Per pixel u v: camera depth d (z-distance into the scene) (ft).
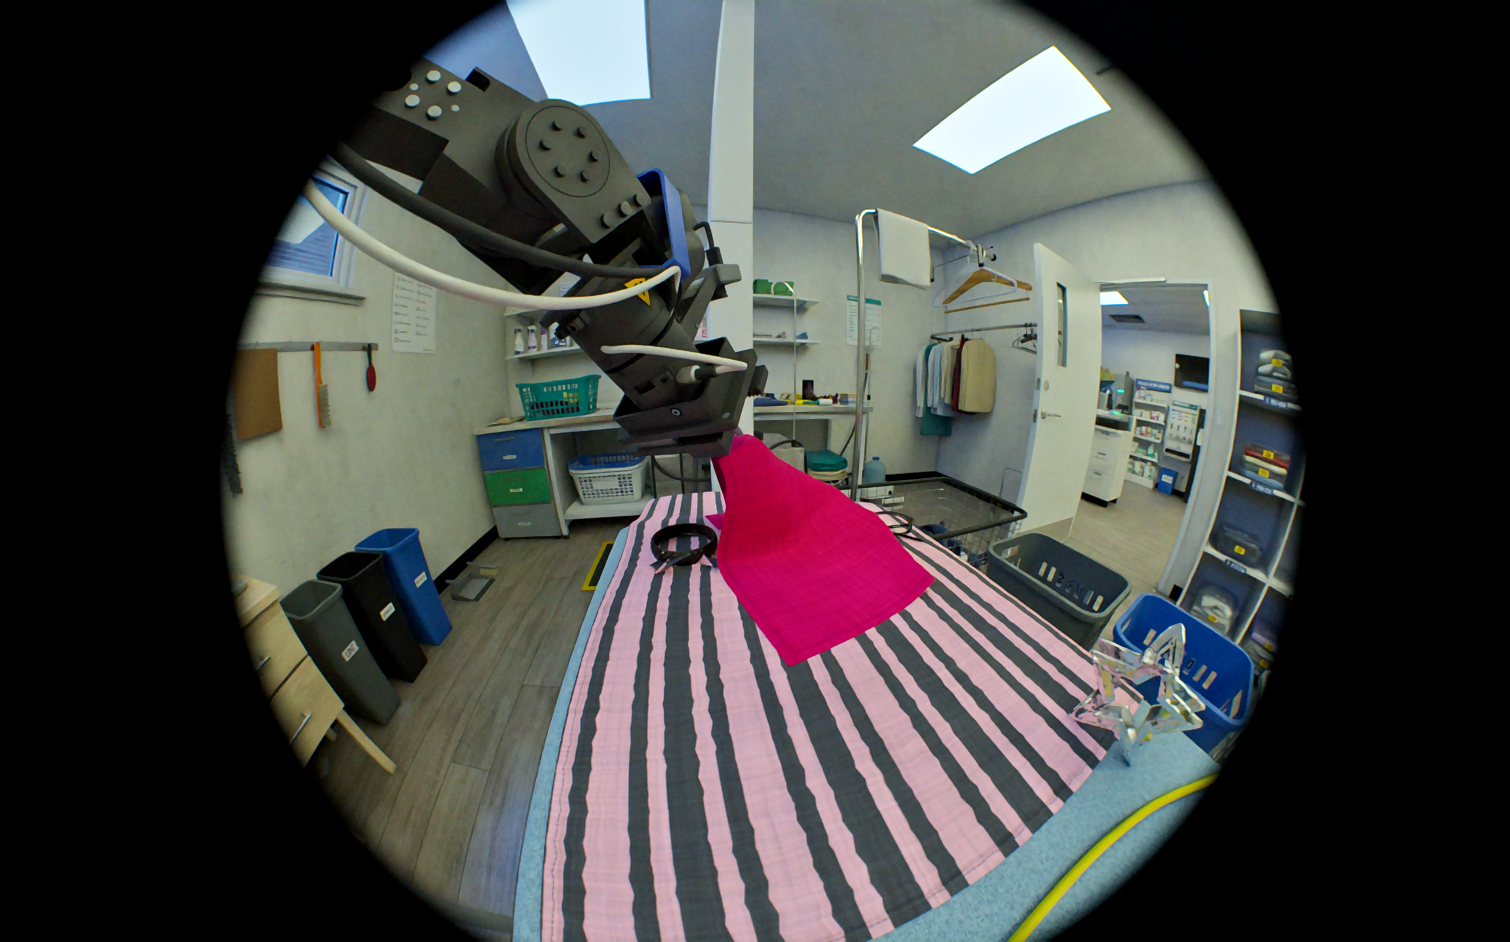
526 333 7.203
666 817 0.292
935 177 5.014
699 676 0.576
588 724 0.430
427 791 1.112
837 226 8.219
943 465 11.183
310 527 1.484
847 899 0.171
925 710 0.463
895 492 10.237
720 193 1.618
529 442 6.056
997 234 6.658
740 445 0.895
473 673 2.840
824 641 0.669
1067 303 4.103
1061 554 2.600
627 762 0.373
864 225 8.272
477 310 5.481
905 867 0.201
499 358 6.867
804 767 0.385
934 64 1.836
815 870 0.219
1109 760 0.217
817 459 8.311
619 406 0.711
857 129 3.914
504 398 7.322
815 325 9.075
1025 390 7.232
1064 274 3.919
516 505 6.383
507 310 6.822
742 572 0.952
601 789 0.316
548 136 0.207
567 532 6.932
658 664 0.599
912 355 10.055
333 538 1.891
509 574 5.255
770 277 8.362
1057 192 3.768
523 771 1.862
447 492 4.870
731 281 0.781
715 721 0.474
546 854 0.185
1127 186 2.196
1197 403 6.409
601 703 0.481
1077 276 3.986
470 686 2.628
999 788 0.274
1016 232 5.984
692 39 1.778
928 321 9.816
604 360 0.525
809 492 1.143
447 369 4.722
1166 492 8.734
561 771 0.327
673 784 0.348
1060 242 4.780
